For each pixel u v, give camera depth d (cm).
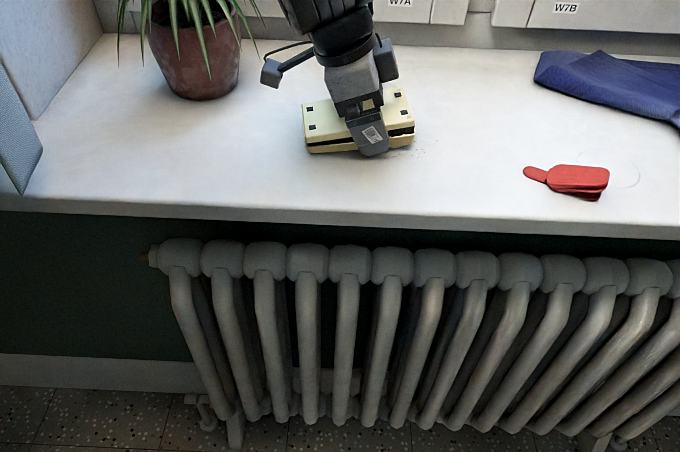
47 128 61.7
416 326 72.7
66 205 54.5
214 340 85.5
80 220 77.5
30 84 62.0
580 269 67.0
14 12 58.5
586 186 53.7
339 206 53.7
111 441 115.4
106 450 114.0
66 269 87.6
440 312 68.6
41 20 63.7
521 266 66.9
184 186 55.2
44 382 121.8
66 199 53.9
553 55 73.0
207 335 83.5
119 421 118.6
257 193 54.8
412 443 116.9
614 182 57.6
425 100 68.2
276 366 81.5
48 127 61.8
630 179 58.0
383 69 53.9
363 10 48.8
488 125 64.6
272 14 73.8
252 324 89.7
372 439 117.3
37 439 115.3
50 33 65.8
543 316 71.4
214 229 78.0
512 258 67.8
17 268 87.9
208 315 80.1
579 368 88.1
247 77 70.9
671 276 67.3
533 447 117.1
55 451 113.6
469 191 55.9
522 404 92.1
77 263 86.1
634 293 67.9
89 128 61.9
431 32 77.3
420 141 61.9
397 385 96.0
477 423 100.0
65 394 122.7
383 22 76.4
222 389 91.9
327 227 76.7
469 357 87.4
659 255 78.8
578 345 73.0
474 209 54.0
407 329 81.9
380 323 70.6
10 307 98.0
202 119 63.8
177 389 122.1
